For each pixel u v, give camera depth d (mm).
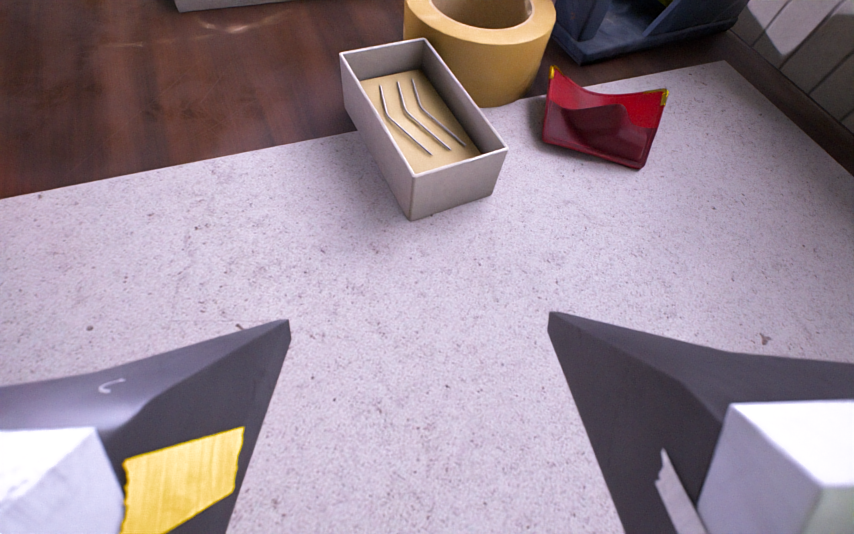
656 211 273
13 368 181
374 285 222
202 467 61
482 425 193
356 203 247
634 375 64
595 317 228
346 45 324
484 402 198
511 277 235
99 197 228
